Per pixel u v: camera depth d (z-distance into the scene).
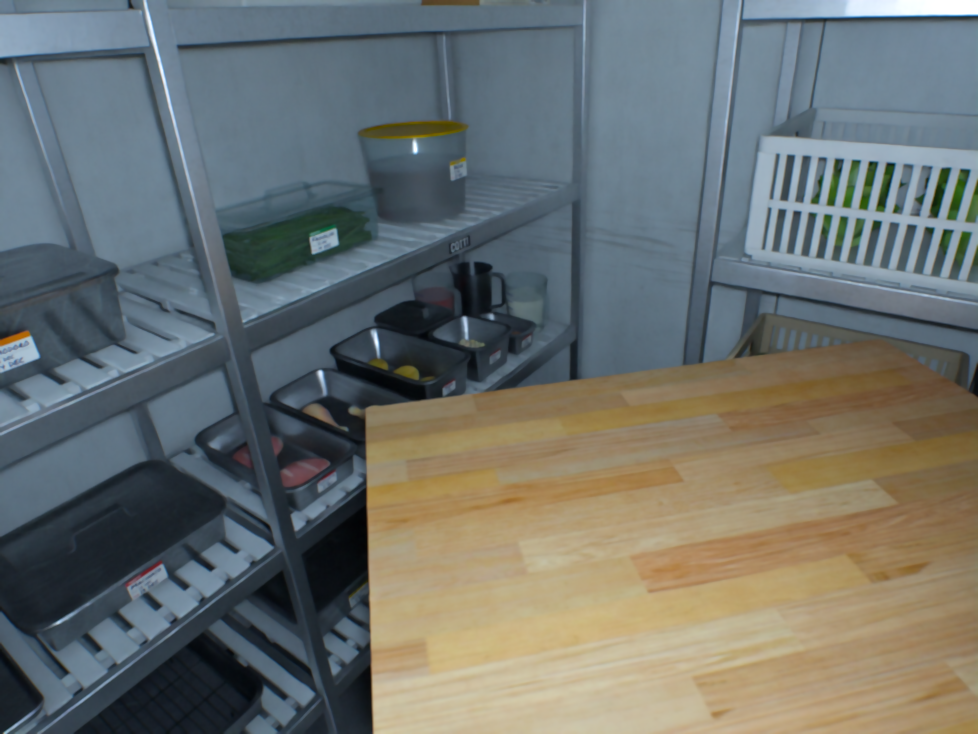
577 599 0.532
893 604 0.512
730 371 0.864
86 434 1.174
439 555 0.583
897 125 1.195
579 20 1.411
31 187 1.006
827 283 0.969
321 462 1.227
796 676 0.460
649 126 1.476
